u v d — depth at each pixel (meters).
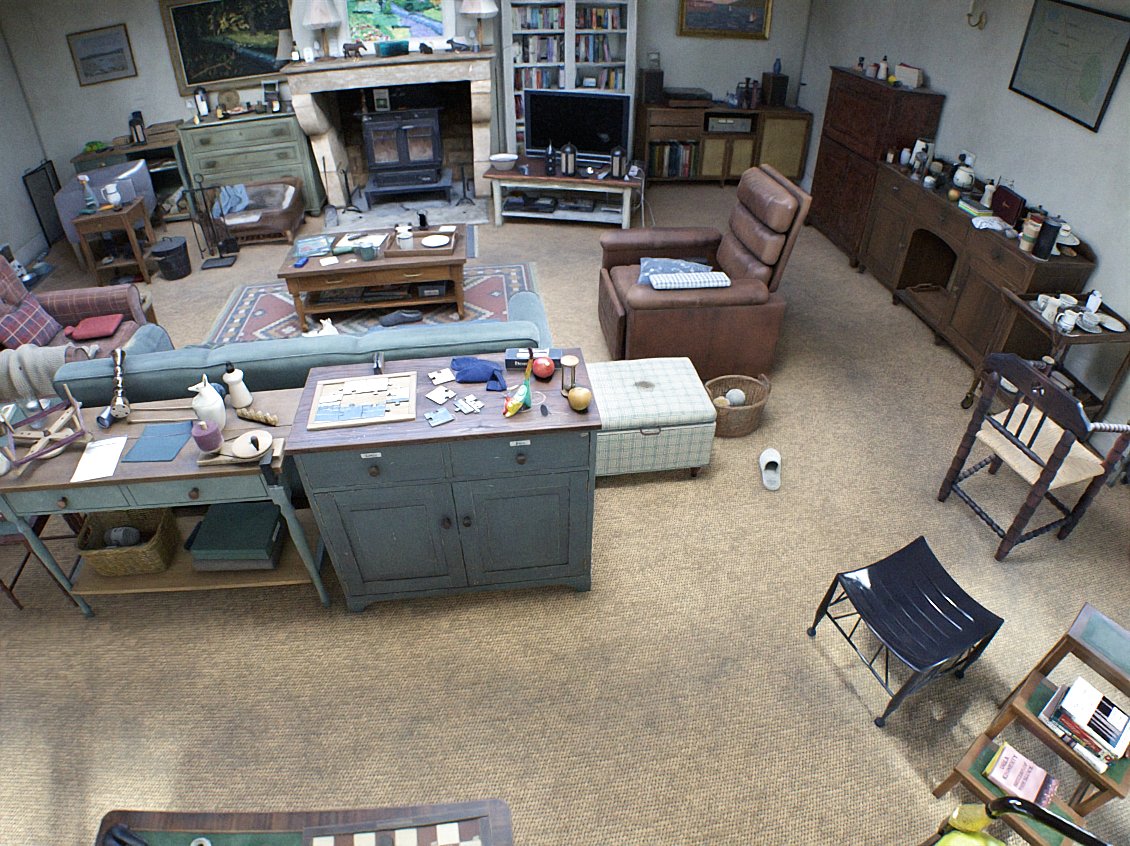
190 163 5.098
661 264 3.422
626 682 2.122
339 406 1.938
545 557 2.273
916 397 3.420
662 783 1.843
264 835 1.079
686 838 1.707
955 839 1.285
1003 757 1.594
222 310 4.224
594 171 5.097
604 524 2.697
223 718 1.972
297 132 5.105
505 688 2.105
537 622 2.315
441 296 4.020
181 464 1.857
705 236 3.664
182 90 5.235
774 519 2.710
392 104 5.288
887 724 1.956
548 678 2.135
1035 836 1.438
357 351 2.232
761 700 2.054
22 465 1.772
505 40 5.182
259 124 4.996
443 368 2.118
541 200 5.246
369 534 2.086
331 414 1.907
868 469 2.955
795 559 2.535
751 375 3.444
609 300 3.451
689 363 2.921
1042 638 2.168
